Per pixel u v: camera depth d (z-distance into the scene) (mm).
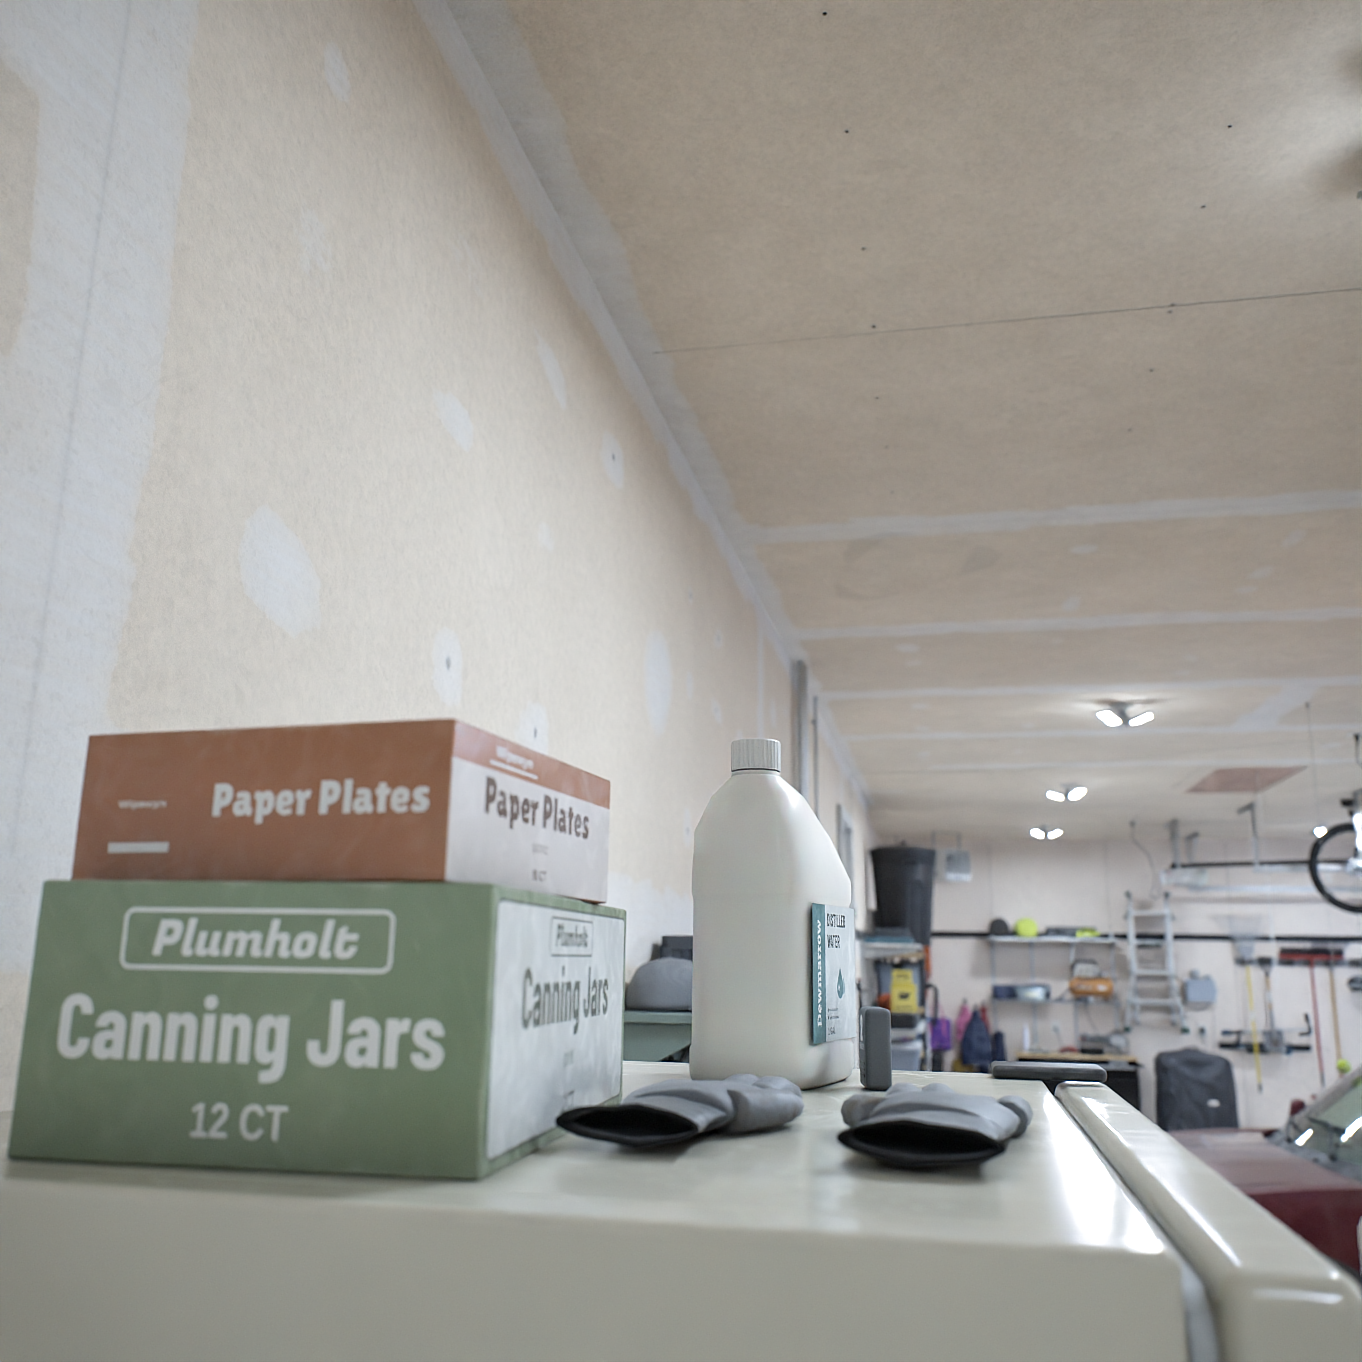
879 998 9844
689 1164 634
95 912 637
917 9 1736
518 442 1981
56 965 634
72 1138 612
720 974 1019
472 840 644
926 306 2522
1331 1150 5123
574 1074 756
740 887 1026
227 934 623
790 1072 986
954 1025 13130
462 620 1723
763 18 1757
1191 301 2486
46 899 643
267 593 1224
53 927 639
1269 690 5970
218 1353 521
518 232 2015
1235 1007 12588
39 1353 538
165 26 1089
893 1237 478
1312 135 1985
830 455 3275
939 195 2156
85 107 981
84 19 983
